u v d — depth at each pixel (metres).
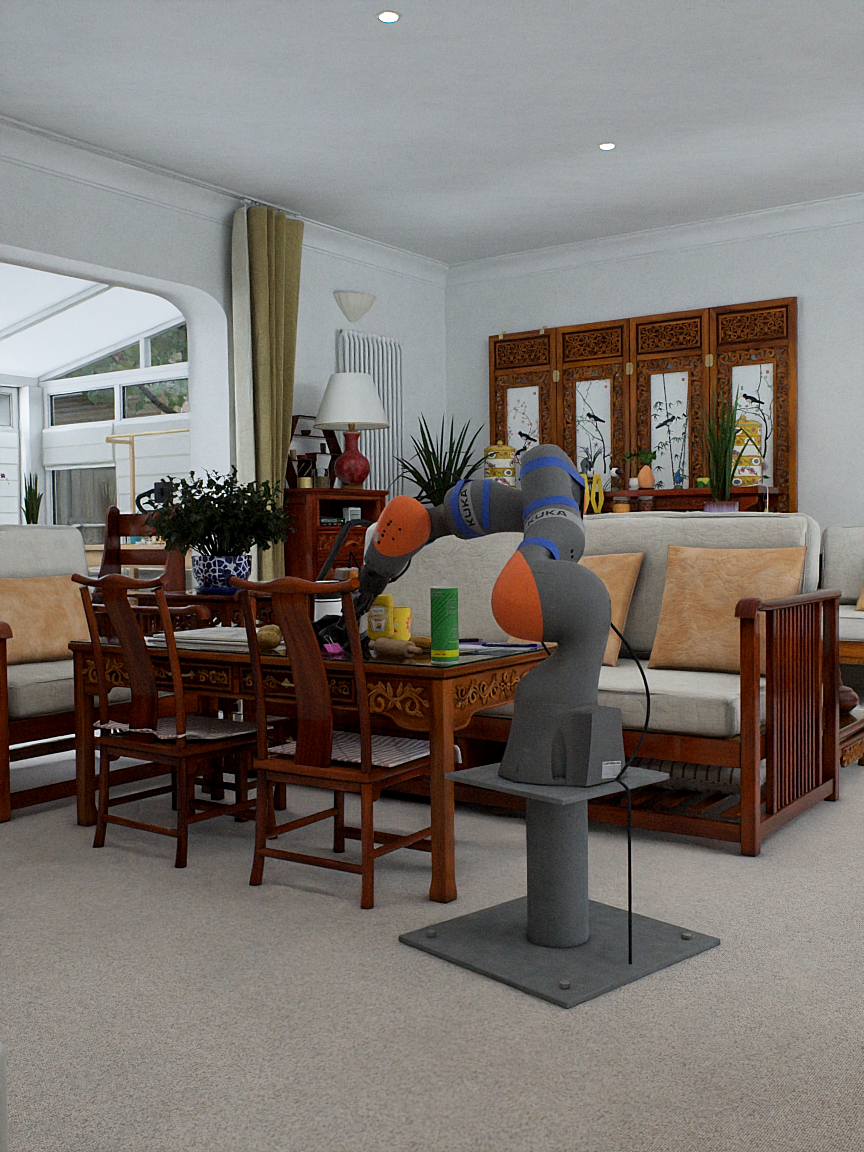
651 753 3.171
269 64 4.244
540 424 7.189
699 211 6.285
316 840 3.231
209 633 3.400
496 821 3.417
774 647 3.130
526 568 2.347
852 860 2.971
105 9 3.784
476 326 7.495
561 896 2.337
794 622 3.289
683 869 2.911
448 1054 1.898
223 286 5.975
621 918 2.514
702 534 3.700
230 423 6.026
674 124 4.929
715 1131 1.644
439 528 2.880
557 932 2.340
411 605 4.334
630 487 6.853
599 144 5.169
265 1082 1.809
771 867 2.919
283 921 2.559
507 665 2.866
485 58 4.215
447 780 2.664
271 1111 1.718
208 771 3.711
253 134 4.985
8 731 3.487
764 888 2.750
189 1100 1.754
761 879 2.820
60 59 4.176
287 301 6.078
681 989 2.153
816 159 5.422
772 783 3.140
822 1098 1.735
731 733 3.061
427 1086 1.789
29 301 8.060
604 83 4.466
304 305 6.492
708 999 2.106
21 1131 1.669
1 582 3.959
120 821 3.135
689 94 4.590
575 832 2.341
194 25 3.912
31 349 9.142
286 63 4.237
